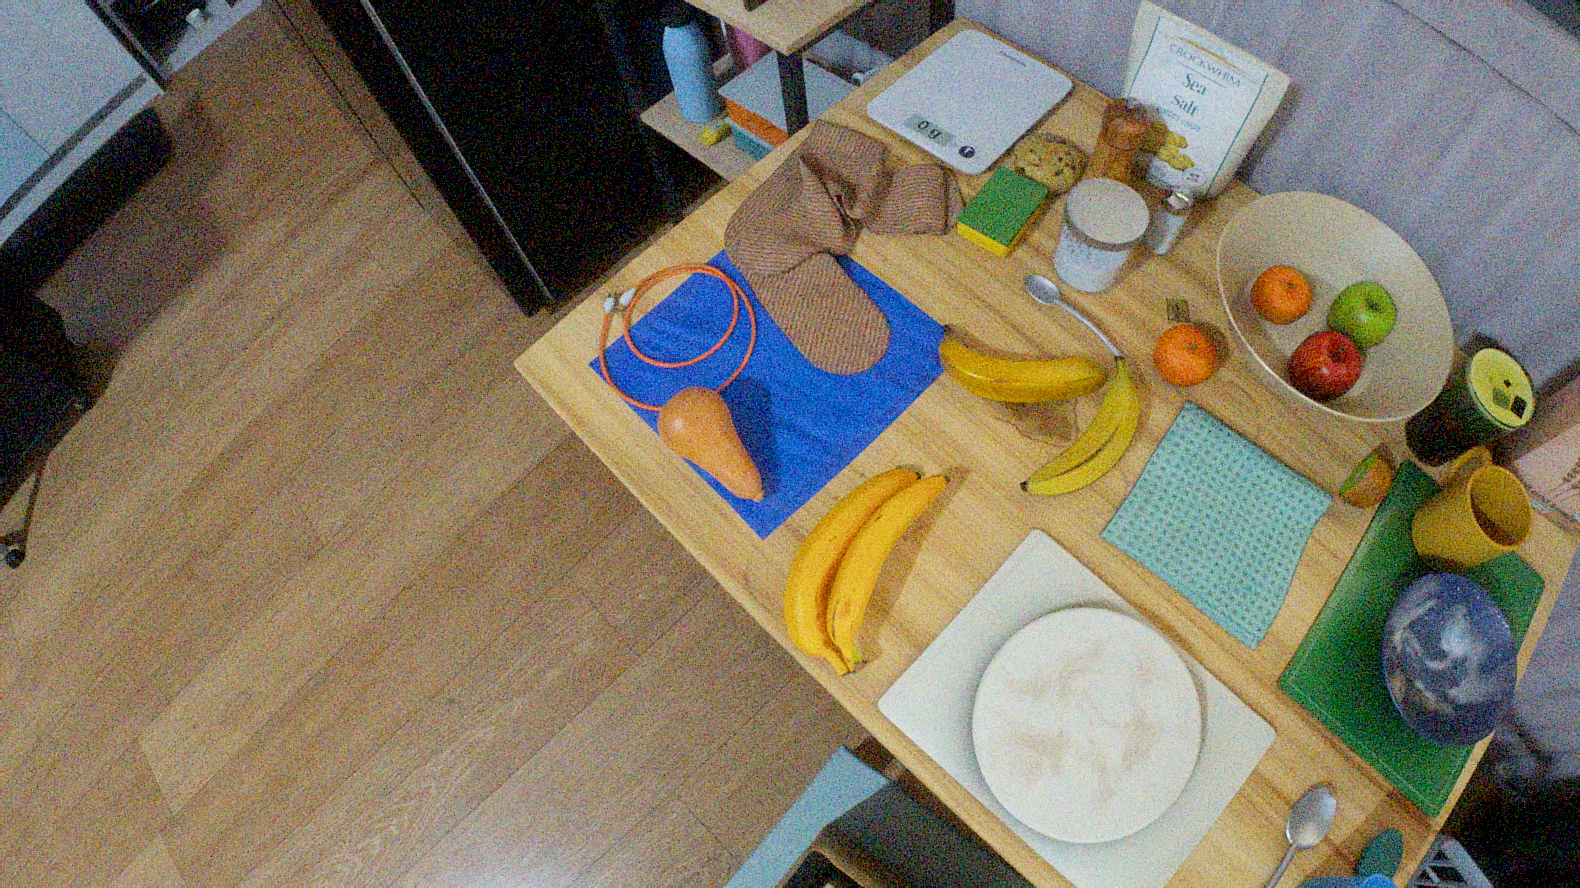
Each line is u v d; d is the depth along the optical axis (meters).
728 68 1.312
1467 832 1.068
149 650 1.517
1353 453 0.674
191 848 1.324
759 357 0.781
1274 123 0.743
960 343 0.732
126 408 1.813
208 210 2.086
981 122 0.857
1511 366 0.560
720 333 0.797
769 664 1.391
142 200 2.176
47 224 2.227
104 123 2.348
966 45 0.913
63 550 1.656
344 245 1.926
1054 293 0.772
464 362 1.722
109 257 2.087
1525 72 0.472
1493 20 0.467
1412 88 0.592
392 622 1.492
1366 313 0.659
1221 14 0.708
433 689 1.429
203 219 2.072
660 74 1.457
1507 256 0.605
